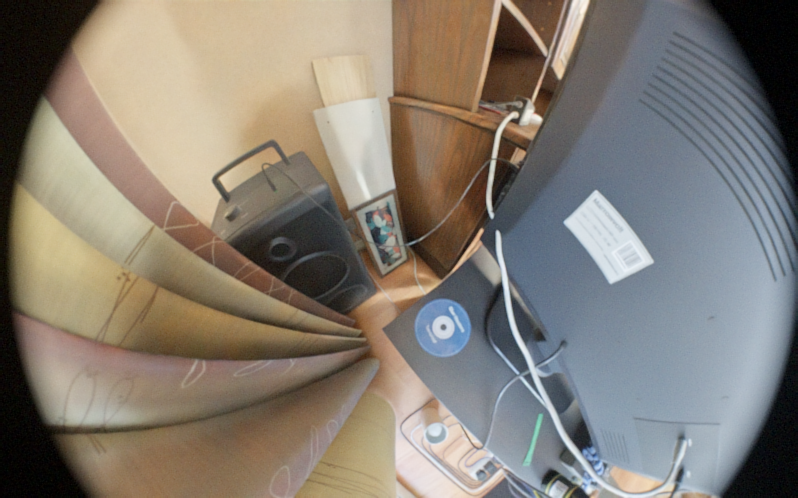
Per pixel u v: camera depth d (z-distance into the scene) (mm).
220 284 90
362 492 79
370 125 364
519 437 155
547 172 117
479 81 183
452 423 457
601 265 88
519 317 274
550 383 194
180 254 51
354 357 474
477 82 187
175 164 116
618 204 61
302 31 111
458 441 407
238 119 178
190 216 66
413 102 306
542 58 175
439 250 673
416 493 261
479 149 277
